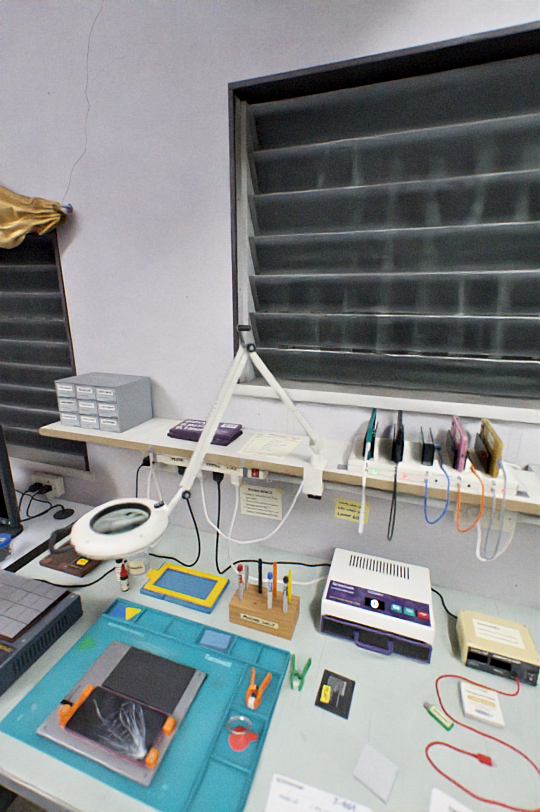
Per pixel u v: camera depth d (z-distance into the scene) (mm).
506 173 749
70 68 951
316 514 1047
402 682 730
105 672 734
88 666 754
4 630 750
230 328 989
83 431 1014
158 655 777
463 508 881
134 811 548
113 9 881
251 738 630
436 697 704
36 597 830
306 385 1011
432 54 720
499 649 733
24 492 1303
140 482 1234
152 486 1221
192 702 688
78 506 1332
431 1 695
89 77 941
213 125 873
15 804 1142
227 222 920
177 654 779
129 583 975
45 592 844
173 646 797
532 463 834
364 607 794
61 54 950
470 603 921
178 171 928
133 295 1060
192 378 1067
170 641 808
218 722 657
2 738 637
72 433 1002
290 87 830
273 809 549
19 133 1047
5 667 696
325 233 887
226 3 803
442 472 725
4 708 683
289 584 840
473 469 726
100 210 1026
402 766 602
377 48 737
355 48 749
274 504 1081
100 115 957
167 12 845
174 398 1105
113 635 822
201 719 661
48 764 602
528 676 716
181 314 1026
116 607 896
